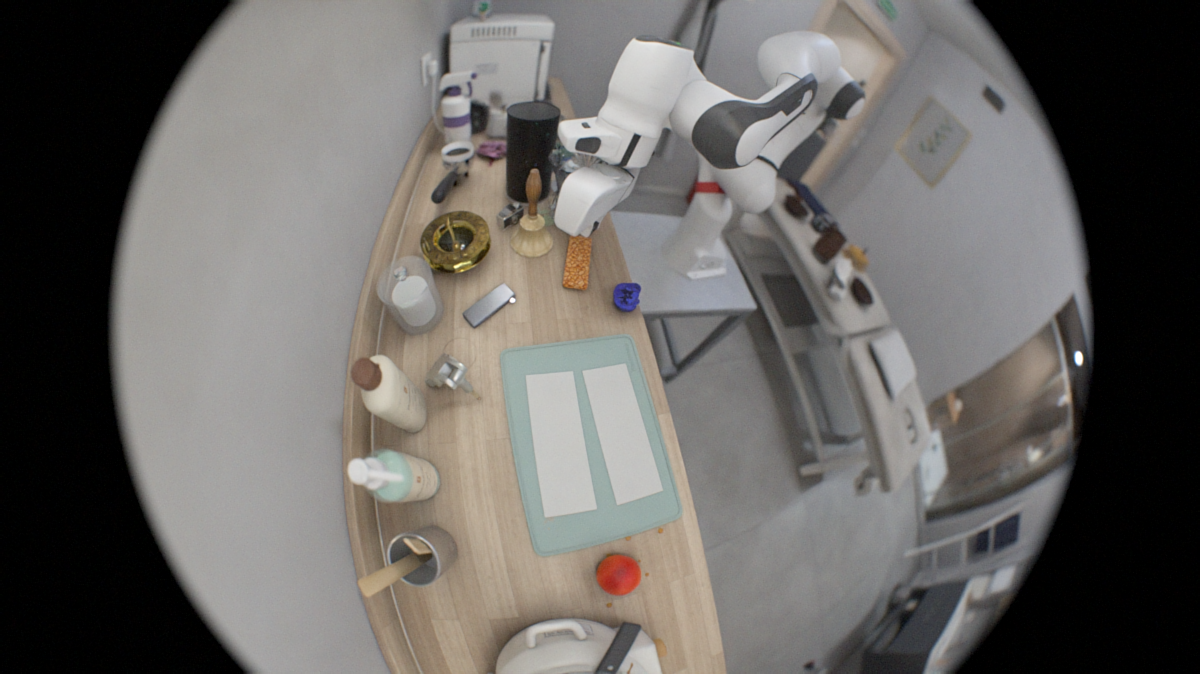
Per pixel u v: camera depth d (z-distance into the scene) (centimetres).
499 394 41.0
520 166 51.8
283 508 13.1
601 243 59.0
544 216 59.6
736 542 111.4
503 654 20.0
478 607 25.8
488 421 38.8
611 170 41.0
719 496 121.9
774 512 121.1
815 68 27.2
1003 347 71.2
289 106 12.9
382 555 25.4
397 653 15.8
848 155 189.7
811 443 144.3
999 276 71.7
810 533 116.6
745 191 56.1
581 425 41.0
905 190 145.2
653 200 215.9
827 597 95.3
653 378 47.2
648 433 42.4
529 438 38.7
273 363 16.8
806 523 119.5
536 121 43.7
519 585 28.8
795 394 158.5
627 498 37.1
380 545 26.1
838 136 177.9
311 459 20.1
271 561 8.3
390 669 13.0
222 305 10.0
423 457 34.2
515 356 43.9
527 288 50.4
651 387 46.4
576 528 34.0
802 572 104.4
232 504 6.9
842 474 137.5
